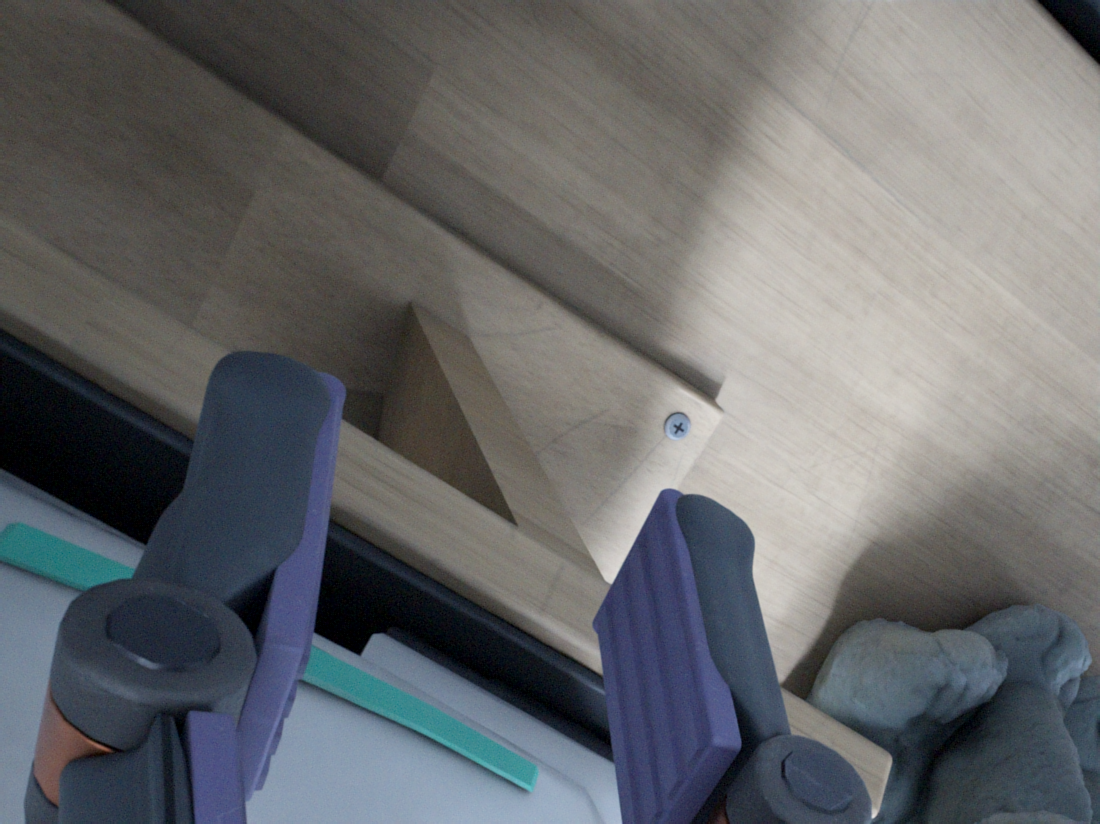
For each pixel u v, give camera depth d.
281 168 0.331
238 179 0.330
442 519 0.222
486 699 0.230
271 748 0.135
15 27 0.304
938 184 0.397
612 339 0.378
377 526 0.217
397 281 0.352
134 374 0.205
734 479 0.425
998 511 0.465
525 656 0.230
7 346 0.202
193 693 0.114
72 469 0.222
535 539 0.230
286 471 0.138
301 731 0.190
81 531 0.191
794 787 0.141
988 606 0.486
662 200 0.374
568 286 0.378
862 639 0.442
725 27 0.358
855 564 0.457
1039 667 0.466
